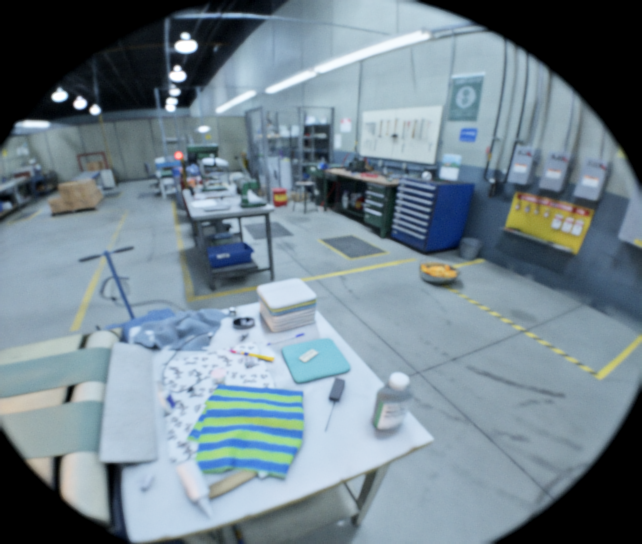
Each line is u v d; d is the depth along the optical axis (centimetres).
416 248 386.6
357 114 506.6
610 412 148.2
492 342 216.0
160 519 46.6
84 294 282.0
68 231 486.8
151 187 904.3
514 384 177.1
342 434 65.0
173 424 66.2
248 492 52.8
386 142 465.1
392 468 131.8
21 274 326.6
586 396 163.0
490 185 317.1
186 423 66.6
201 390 76.0
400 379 58.7
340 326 235.9
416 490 121.4
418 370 191.5
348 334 226.5
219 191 341.2
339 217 542.2
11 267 347.2
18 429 53.1
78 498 42.2
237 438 61.6
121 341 93.8
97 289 291.6
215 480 54.7
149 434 62.6
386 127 454.7
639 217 189.2
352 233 455.4
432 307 261.6
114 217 564.1
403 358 202.1
